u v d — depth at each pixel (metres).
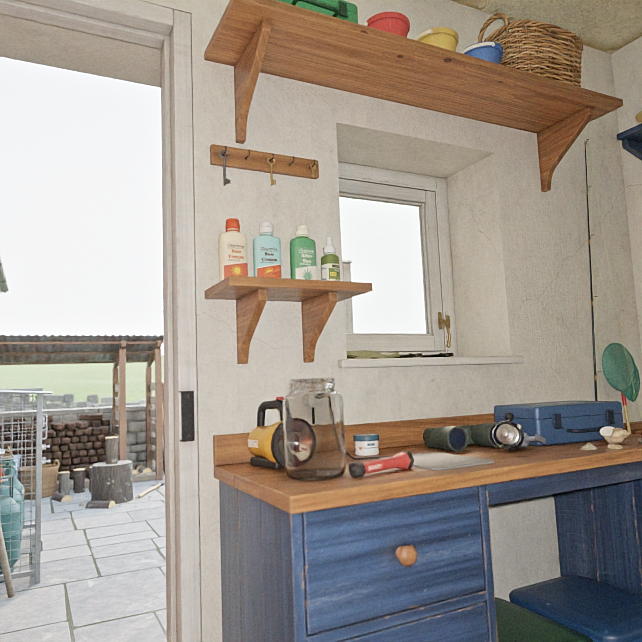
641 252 2.104
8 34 1.511
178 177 1.389
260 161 1.471
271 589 1.038
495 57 1.669
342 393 1.523
